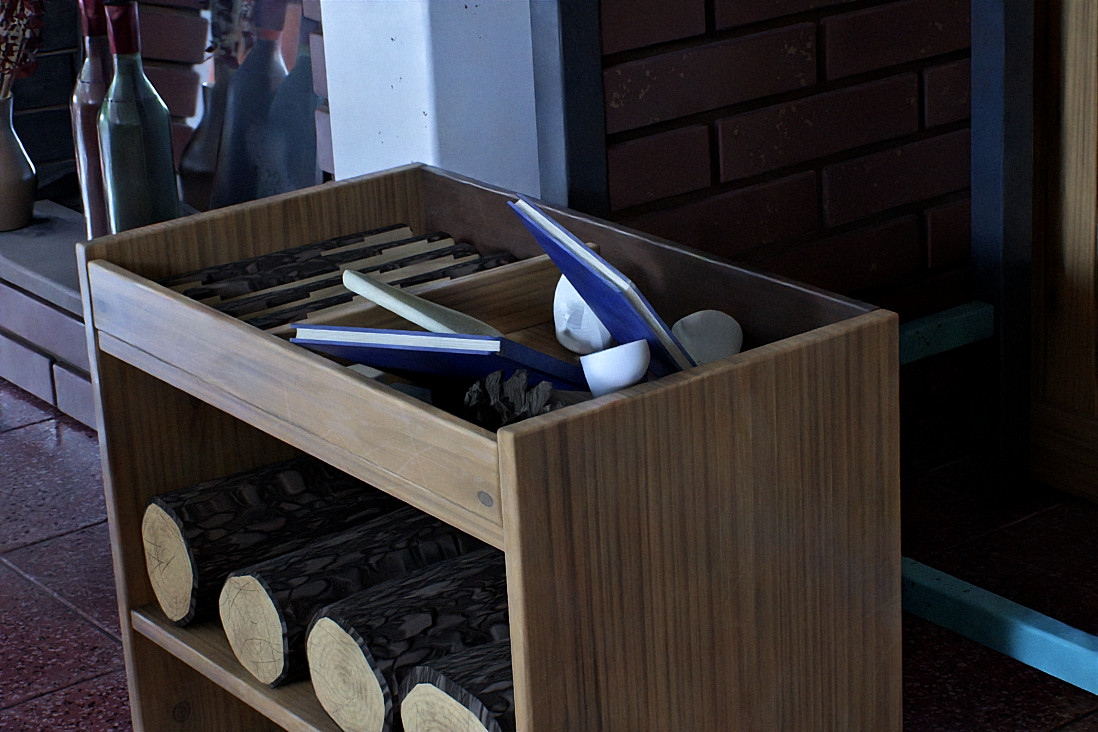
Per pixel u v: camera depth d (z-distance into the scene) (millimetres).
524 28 2109
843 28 2322
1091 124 2346
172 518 1817
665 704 1533
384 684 1629
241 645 1776
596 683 1496
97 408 1850
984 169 2342
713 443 1506
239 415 1677
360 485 1874
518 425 1428
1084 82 2341
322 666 1684
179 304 1705
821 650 1602
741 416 1514
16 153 2922
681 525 1506
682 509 1504
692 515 1510
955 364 2515
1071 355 2437
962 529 2409
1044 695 2087
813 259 2370
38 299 2808
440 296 1720
